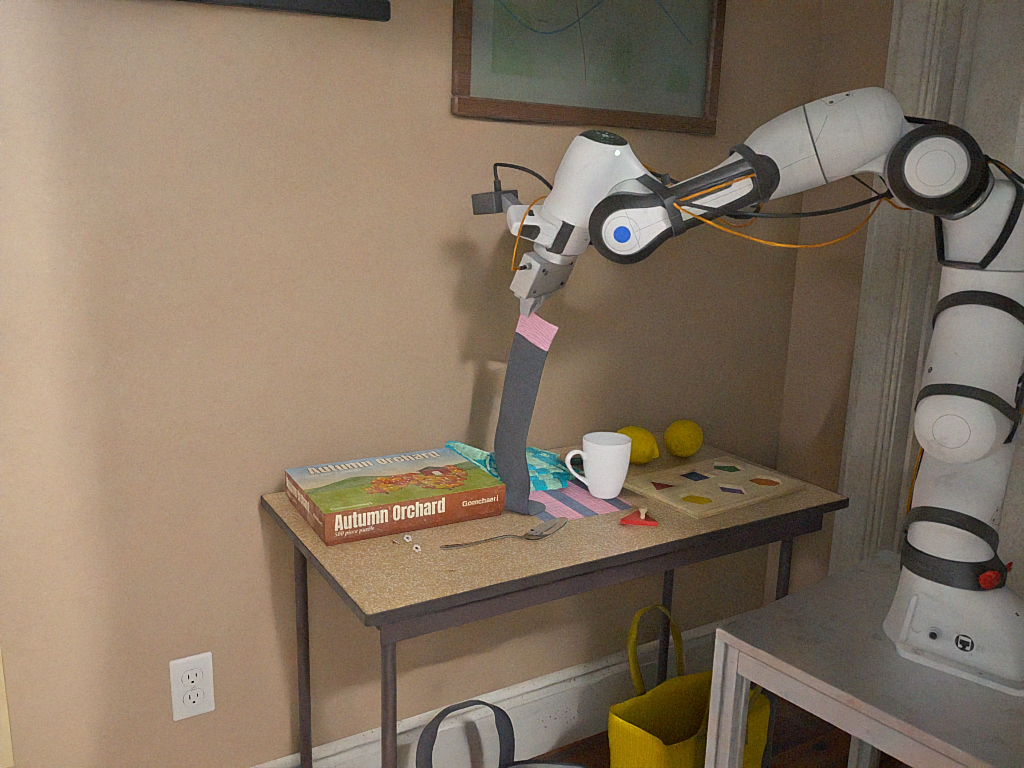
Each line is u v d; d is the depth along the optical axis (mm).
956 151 1038
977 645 1156
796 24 1936
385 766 1210
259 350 1469
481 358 1695
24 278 1271
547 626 1921
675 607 2119
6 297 1264
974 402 1074
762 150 1149
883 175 1167
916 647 1206
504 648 1872
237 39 1353
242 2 1322
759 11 1875
